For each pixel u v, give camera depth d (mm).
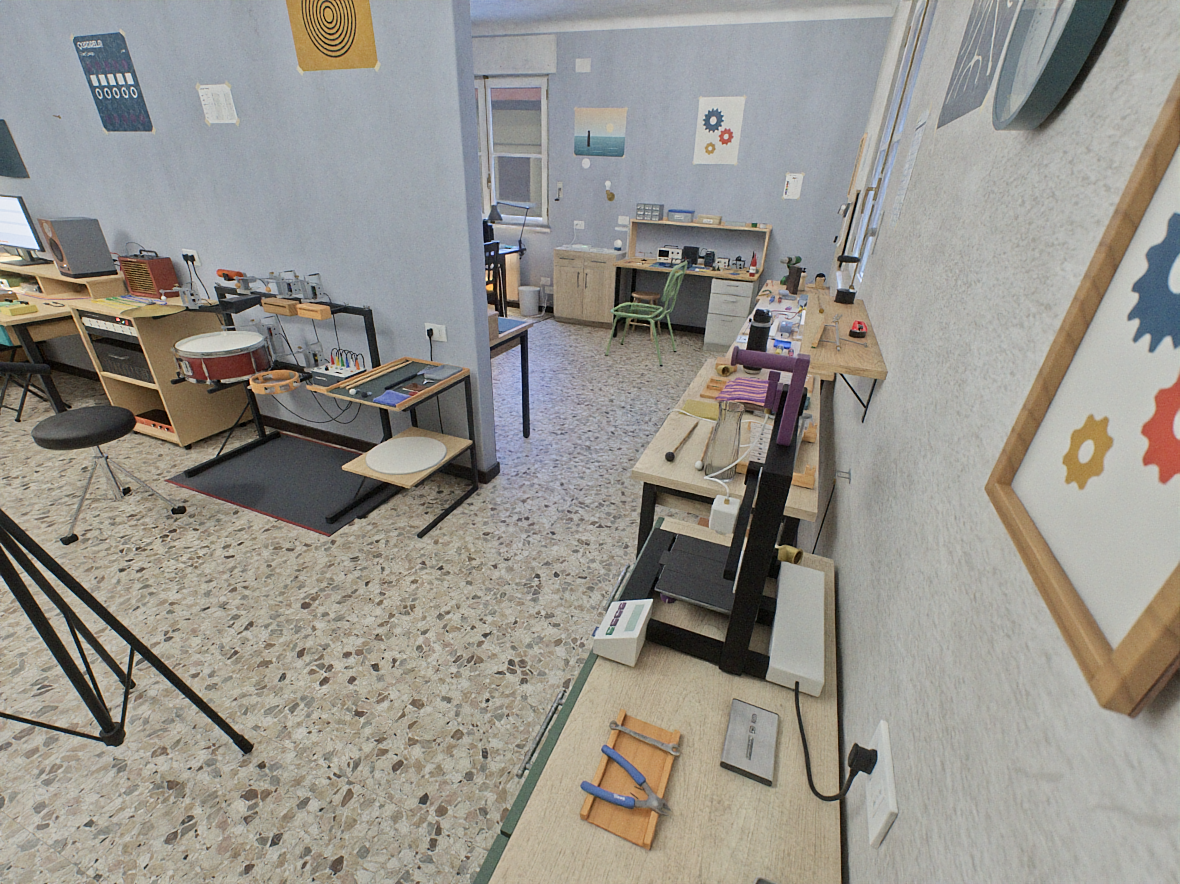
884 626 759
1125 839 268
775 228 5030
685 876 649
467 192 2138
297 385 2411
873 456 1101
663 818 707
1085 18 471
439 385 2235
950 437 660
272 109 2295
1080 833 299
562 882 638
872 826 602
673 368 4638
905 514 779
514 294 6247
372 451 2417
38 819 1298
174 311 2493
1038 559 357
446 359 2532
